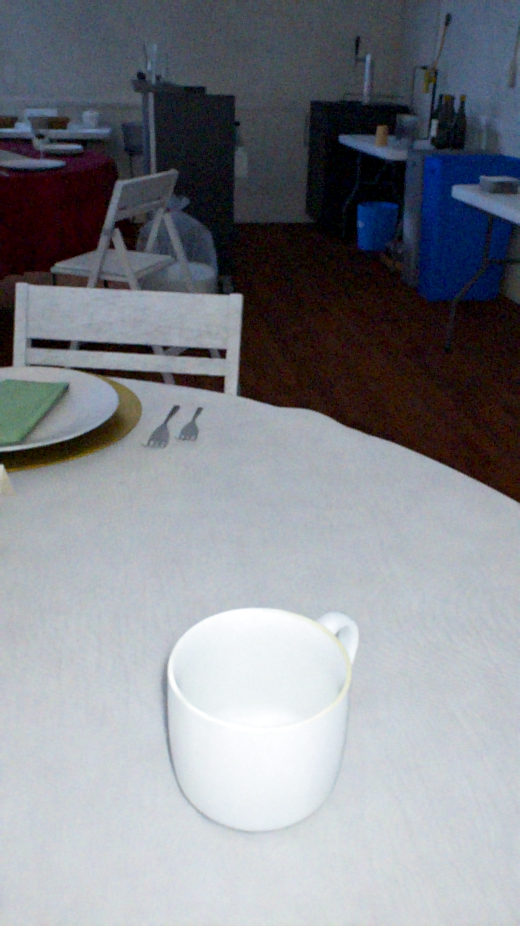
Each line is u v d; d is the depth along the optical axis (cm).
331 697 51.5
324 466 93.6
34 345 367.7
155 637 65.2
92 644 64.3
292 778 45.3
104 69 601.9
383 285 486.6
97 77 603.5
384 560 76.3
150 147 406.5
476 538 80.0
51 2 577.6
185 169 414.0
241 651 53.9
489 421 302.0
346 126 587.3
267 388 326.7
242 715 55.7
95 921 43.6
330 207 611.4
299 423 102.9
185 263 341.3
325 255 559.4
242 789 45.3
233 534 79.8
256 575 73.5
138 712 57.7
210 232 430.1
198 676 52.5
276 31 609.2
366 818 50.1
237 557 76.1
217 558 75.9
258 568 74.6
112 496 86.1
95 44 593.7
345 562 75.8
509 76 449.7
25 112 575.5
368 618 68.2
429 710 58.6
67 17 583.3
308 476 91.5
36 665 61.9
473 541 79.5
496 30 469.2
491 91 479.2
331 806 50.8
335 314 426.9
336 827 49.4
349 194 609.4
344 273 512.2
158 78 510.8
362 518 83.3
